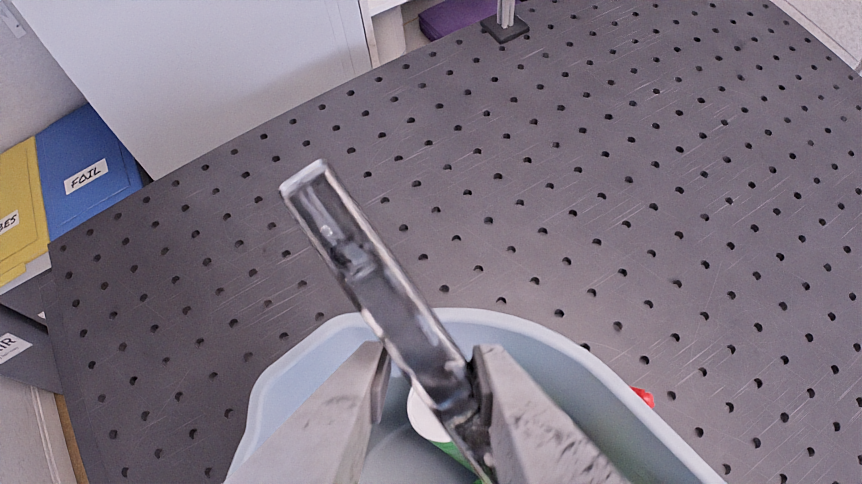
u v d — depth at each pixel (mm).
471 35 871
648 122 771
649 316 639
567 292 659
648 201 711
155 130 851
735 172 725
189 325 667
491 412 106
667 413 585
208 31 764
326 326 378
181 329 665
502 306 656
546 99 799
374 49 1011
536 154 754
